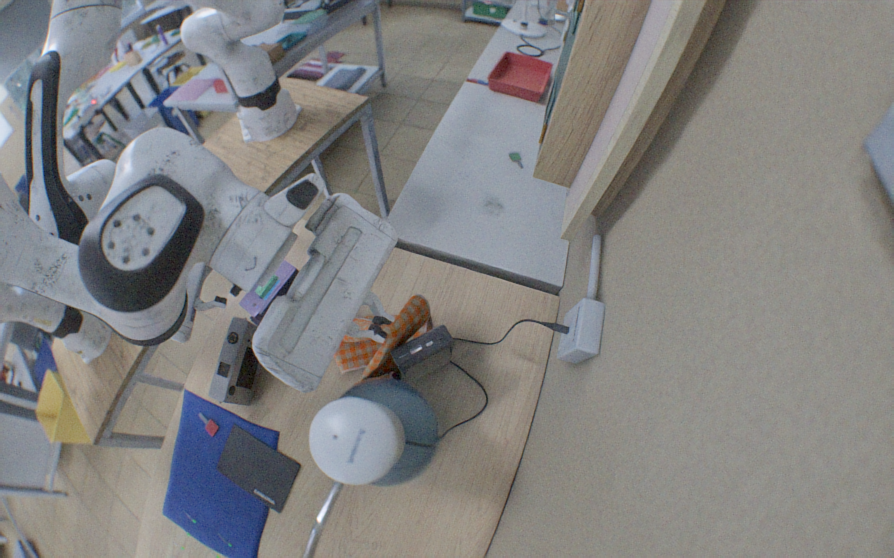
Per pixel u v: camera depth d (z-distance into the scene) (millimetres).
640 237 293
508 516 352
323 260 290
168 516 316
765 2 90
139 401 1119
